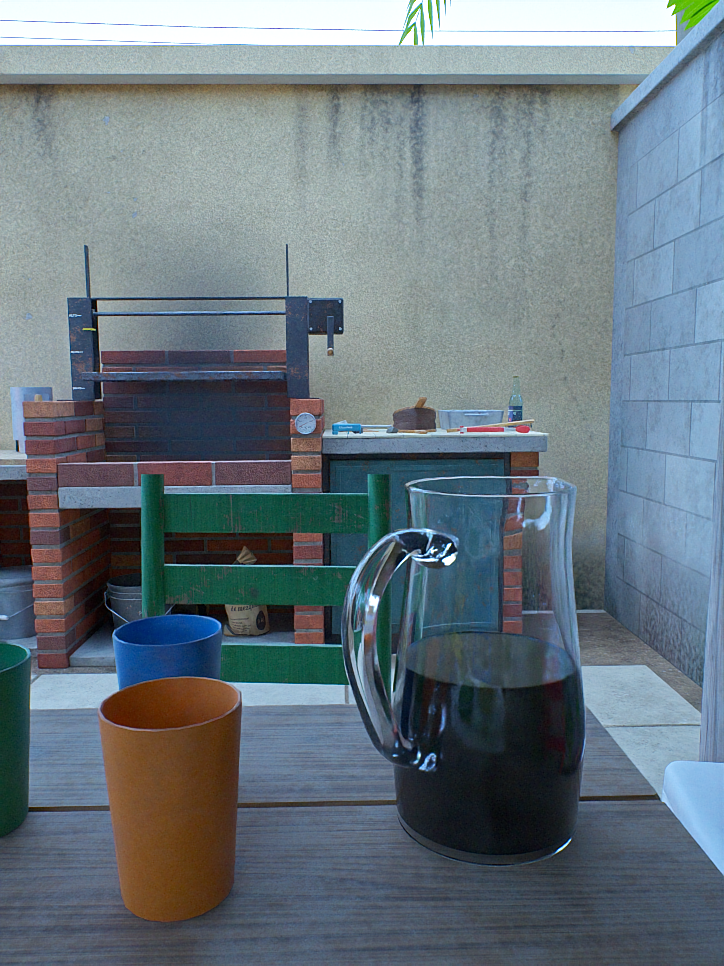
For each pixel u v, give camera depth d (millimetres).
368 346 3568
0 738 459
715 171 2586
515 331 3574
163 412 3463
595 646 3192
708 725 1565
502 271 3540
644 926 386
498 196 3499
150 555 1178
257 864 440
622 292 3445
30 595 3220
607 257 3543
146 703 435
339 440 2973
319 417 2887
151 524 1178
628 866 436
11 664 505
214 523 1189
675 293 2903
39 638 2961
